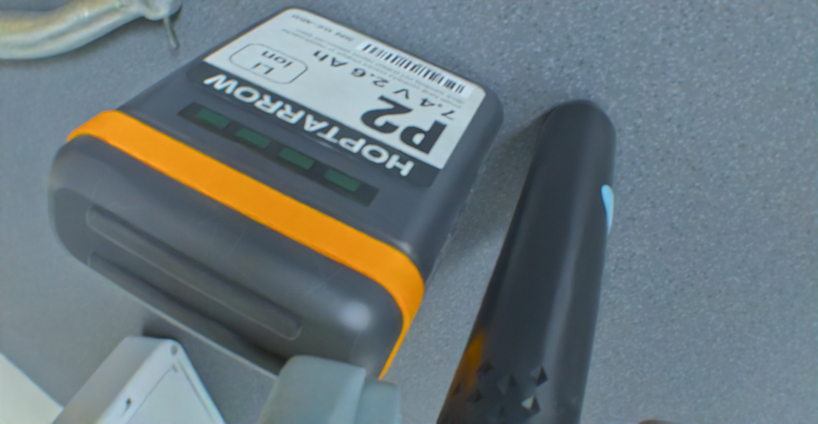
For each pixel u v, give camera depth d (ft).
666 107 0.408
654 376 0.532
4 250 0.774
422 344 0.596
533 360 0.221
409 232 0.295
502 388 0.211
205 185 0.271
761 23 0.355
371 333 0.255
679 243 0.458
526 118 0.447
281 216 0.272
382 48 0.427
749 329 0.476
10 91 0.603
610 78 0.411
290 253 0.260
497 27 0.418
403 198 0.312
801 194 0.404
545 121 0.419
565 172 0.331
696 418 0.544
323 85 0.366
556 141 0.367
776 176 0.404
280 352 0.272
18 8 0.538
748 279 0.453
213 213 0.263
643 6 0.378
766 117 0.386
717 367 0.506
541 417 0.202
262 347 0.274
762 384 0.500
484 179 0.483
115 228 0.260
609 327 0.519
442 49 0.439
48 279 0.765
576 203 0.308
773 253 0.435
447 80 0.421
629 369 0.537
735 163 0.411
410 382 0.630
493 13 0.413
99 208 0.263
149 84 0.535
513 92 0.439
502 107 0.438
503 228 0.501
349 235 0.277
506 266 0.277
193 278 0.259
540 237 0.284
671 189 0.438
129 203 0.258
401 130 0.355
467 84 0.426
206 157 0.285
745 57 0.371
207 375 0.744
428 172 0.332
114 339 0.780
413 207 0.309
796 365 0.478
